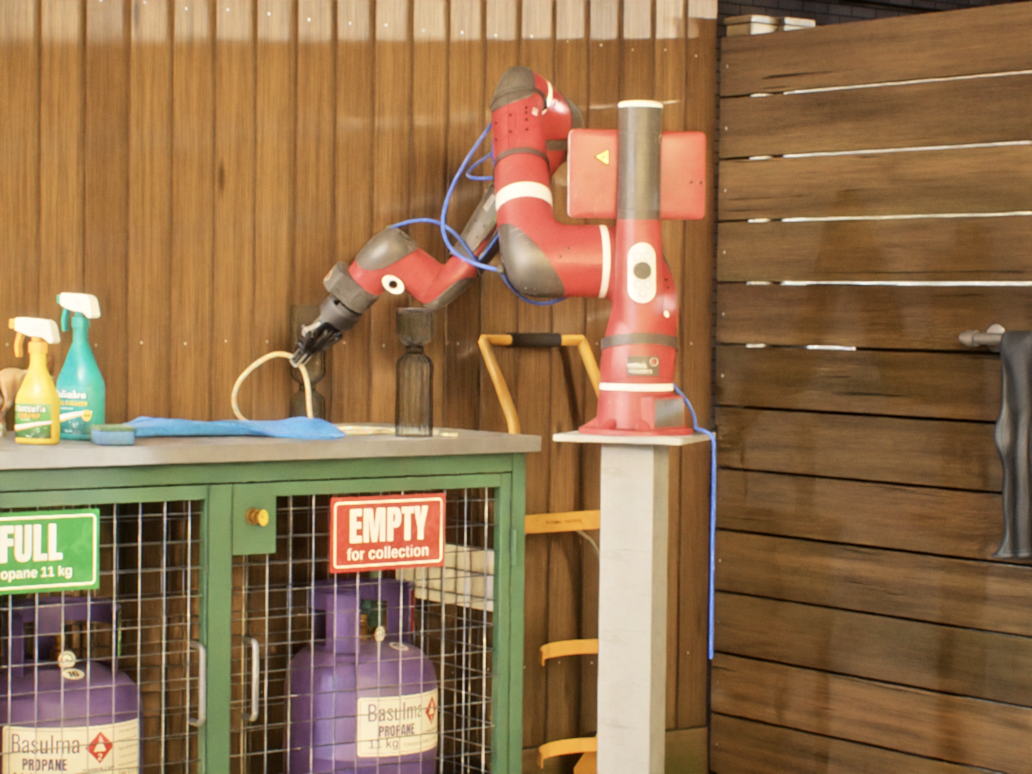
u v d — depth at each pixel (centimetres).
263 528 455.3
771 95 587.8
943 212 543.9
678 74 595.8
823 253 574.1
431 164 552.9
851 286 566.9
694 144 458.6
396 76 546.7
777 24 600.8
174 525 516.2
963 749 540.4
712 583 451.9
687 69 596.6
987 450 534.2
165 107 512.7
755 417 593.1
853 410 566.6
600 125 581.4
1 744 450.3
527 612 572.9
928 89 547.2
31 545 427.6
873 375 561.4
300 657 496.4
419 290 487.8
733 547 599.7
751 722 595.1
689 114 597.4
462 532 561.3
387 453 468.0
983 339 523.1
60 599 472.4
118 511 496.6
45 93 495.5
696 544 603.8
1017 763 528.0
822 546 575.0
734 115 598.3
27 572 427.3
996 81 531.3
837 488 570.9
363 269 486.1
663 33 591.8
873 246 561.1
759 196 591.4
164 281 513.8
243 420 479.8
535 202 462.2
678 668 600.9
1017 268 527.0
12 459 421.7
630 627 453.2
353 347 542.0
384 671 488.7
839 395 570.2
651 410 448.8
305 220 533.2
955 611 541.9
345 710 486.7
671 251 596.0
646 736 452.7
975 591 537.2
